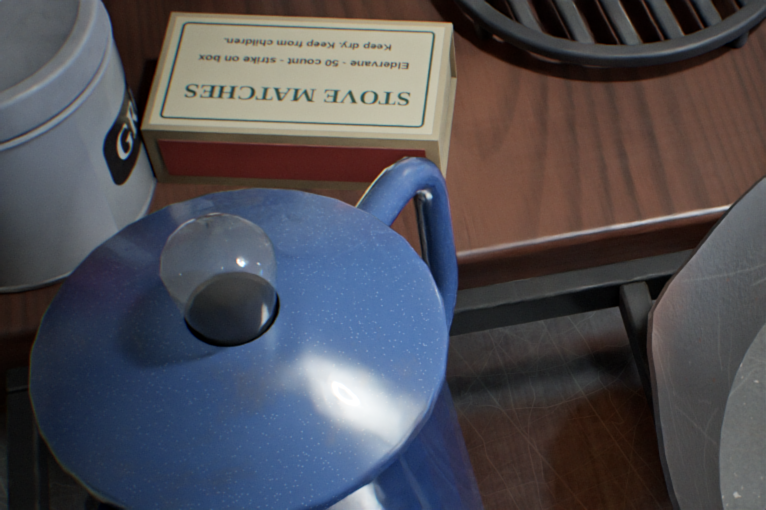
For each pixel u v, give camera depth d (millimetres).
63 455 388
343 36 687
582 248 675
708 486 578
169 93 666
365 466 387
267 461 383
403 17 743
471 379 674
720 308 610
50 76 579
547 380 674
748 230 616
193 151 664
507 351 682
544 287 653
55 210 621
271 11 744
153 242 420
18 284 644
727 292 613
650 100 715
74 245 640
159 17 740
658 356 570
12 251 627
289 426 386
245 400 385
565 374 676
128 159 645
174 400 386
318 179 676
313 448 385
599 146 699
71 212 627
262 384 387
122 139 636
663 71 726
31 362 404
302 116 659
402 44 685
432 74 675
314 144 658
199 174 676
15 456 602
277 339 392
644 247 685
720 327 611
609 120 708
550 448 654
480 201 679
